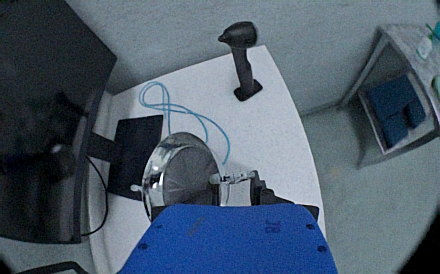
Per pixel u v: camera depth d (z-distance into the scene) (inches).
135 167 14.49
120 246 10.93
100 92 12.55
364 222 18.99
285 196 9.81
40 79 6.68
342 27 15.14
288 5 13.48
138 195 12.93
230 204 10.90
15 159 4.10
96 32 13.62
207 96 16.35
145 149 15.11
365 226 18.09
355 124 33.37
